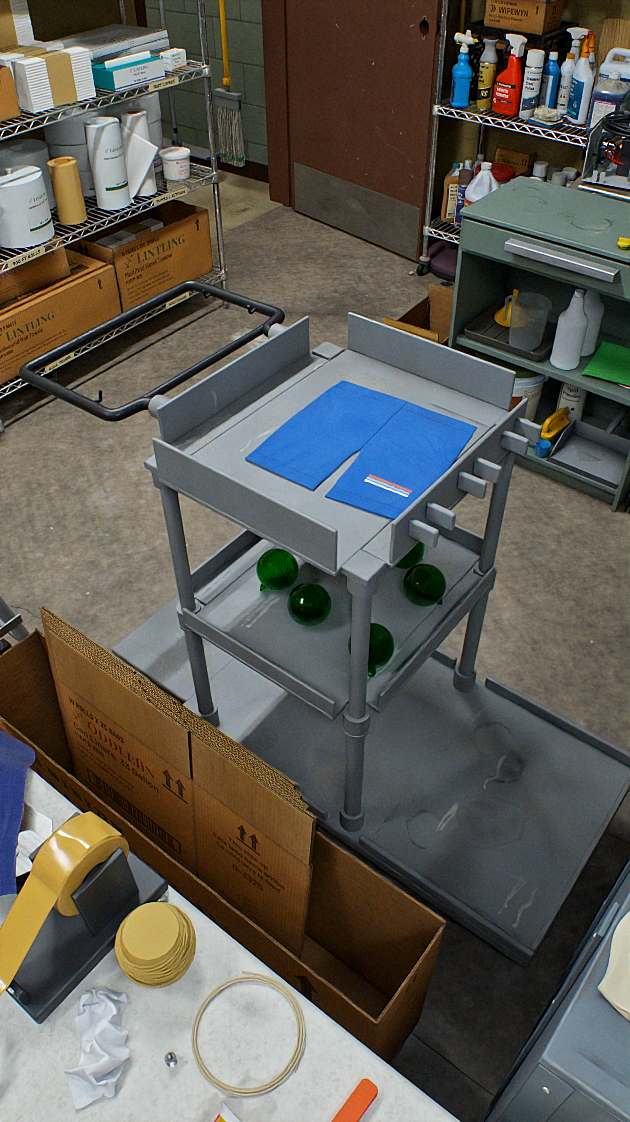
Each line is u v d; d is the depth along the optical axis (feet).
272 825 4.307
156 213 11.368
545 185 8.054
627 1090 2.274
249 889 4.894
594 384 7.922
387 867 5.142
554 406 9.426
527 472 8.970
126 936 2.813
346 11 11.334
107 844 2.864
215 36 14.148
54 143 9.416
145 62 8.852
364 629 3.961
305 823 4.071
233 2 13.533
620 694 6.827
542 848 5.199
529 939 4.786
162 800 5.060
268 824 4.331
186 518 8.442
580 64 9.844
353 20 11.325
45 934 2.993
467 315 8.582
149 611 7.520
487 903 4.947
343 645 4.838
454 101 10.624
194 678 5.500
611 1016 2.420
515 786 5.522
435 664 6.279
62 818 3.412
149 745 4.787
